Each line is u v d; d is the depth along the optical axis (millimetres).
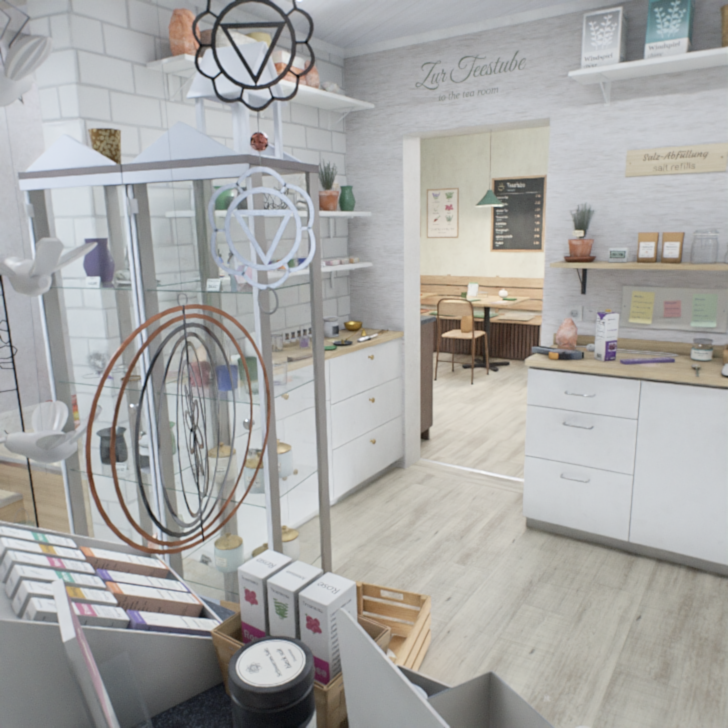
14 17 3026
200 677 726
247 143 1708
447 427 4877
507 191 7275
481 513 3424
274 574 697
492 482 3828
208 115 2934
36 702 613
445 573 2846
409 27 3313
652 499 2833
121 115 2559
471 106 3371
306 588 660
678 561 2882
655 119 2909
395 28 3325
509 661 2268
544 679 2175
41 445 476
